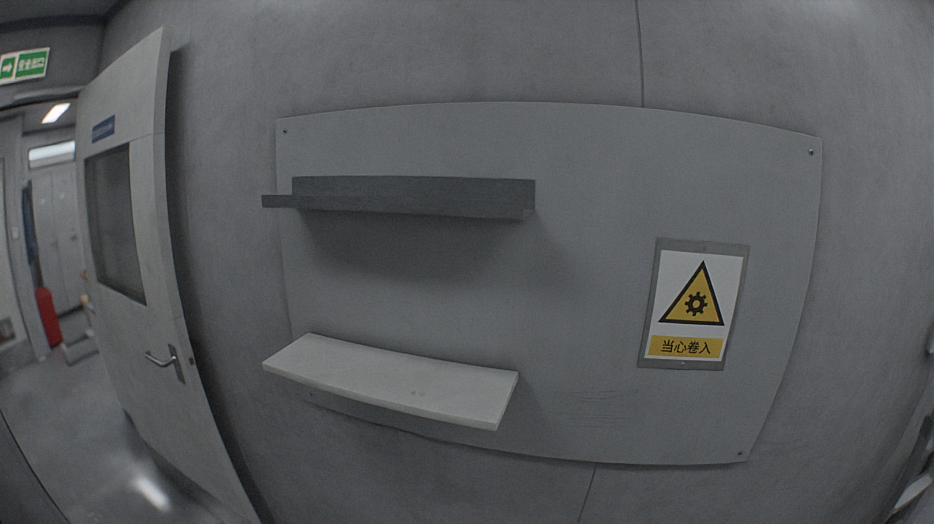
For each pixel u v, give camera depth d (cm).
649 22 56.9
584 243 67.4
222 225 96.8
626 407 71.1
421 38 70.1
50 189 277.8
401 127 72.9
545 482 83.3
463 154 70.6
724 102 55.9
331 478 107.3
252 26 81.3
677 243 62.1
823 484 58.1
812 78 47.3
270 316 97.5
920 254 40.4
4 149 150.4
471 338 77.9
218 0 83.4
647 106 60.9
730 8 50.5
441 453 90.2
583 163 64.6
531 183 67.9
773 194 54.3
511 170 68.6
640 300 66.3
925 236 38.8
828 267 53.6
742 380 62.2
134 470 144.6
